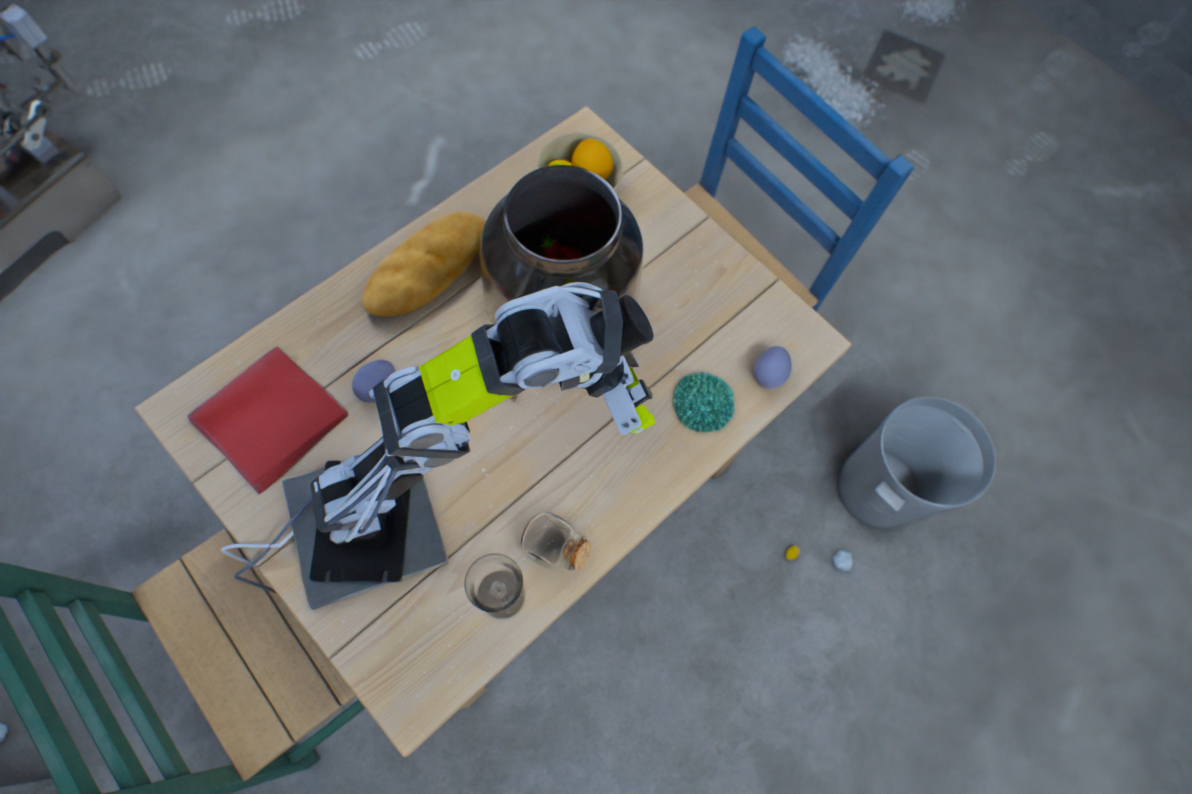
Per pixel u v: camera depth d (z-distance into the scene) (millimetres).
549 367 724
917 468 1964
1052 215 2351
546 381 749
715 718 1747
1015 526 1968
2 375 1934
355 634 1059
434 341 1231
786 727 1750
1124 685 1837
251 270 2093
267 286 2078
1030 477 2022
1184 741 1799
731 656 1800
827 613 1853
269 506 1115
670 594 1844
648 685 1764
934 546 1934
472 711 1718
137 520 1824
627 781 1687
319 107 2315
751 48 1358
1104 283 2270
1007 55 2592
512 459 1166
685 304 1288
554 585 1100
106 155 2199
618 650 1788
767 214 2279
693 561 1878
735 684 1778
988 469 1679
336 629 1058
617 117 2378
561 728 1717
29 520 1807
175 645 1313
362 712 1702
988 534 1955
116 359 1971
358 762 1665
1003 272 2260
